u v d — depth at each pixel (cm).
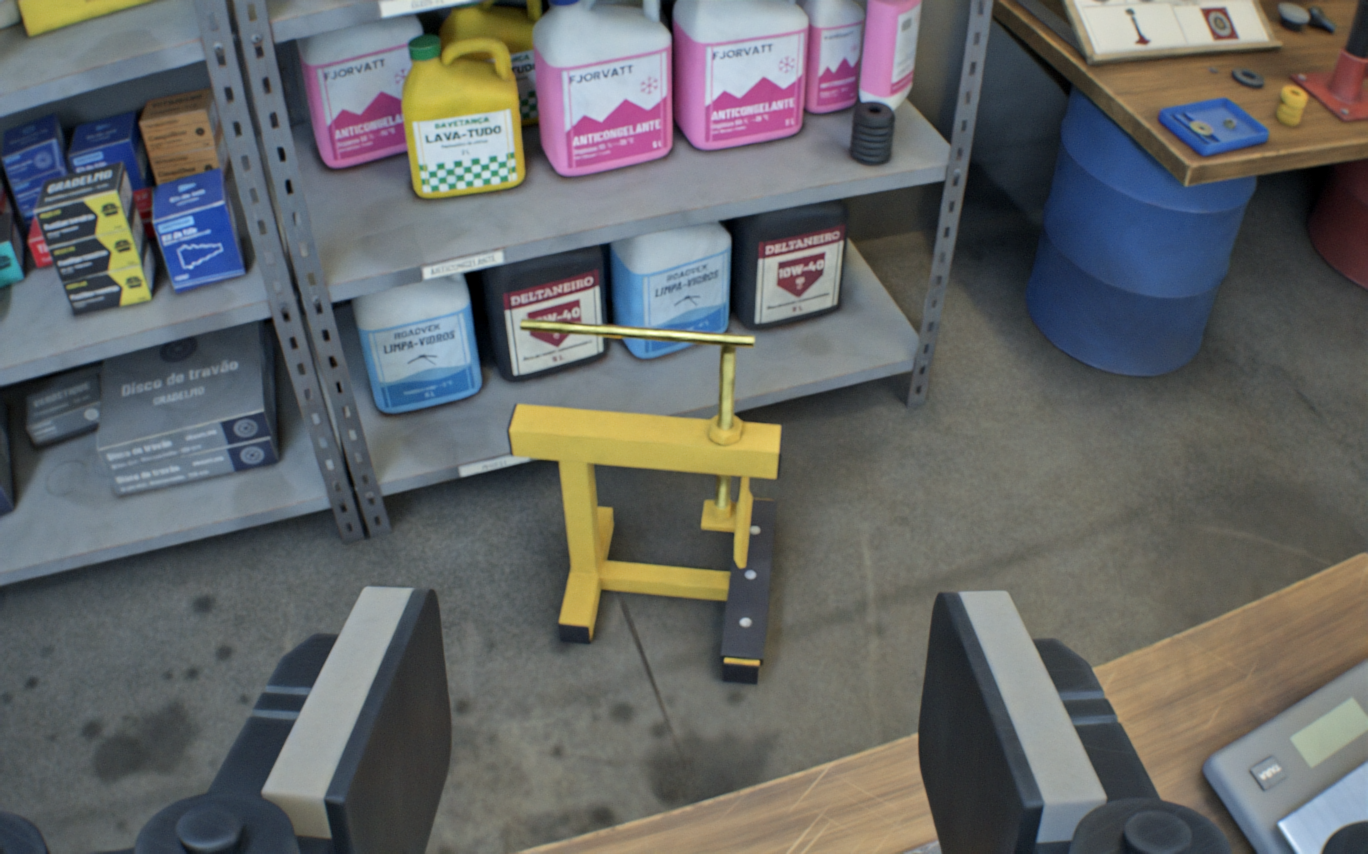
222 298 151.8
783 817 60.5
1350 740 59.3
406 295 178.2
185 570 183.5
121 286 149.1
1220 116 167.9
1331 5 206.9
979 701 9.6
